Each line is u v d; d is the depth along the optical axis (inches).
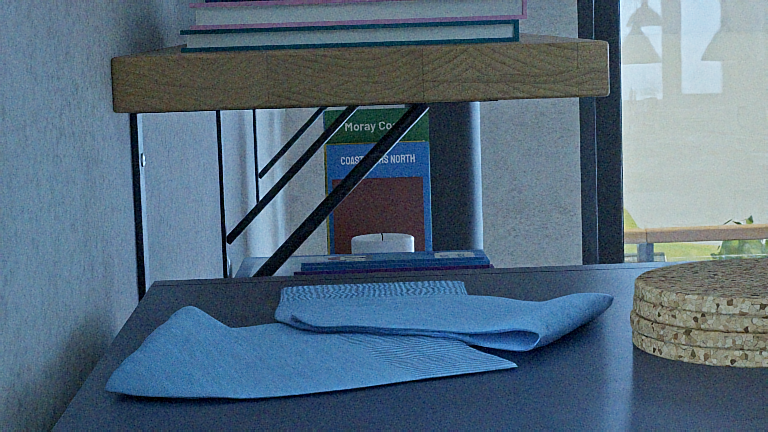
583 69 34.57
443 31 36.99
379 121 85.63
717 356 23.80
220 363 23.86
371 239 77.52
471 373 23.90
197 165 53.88
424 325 25.73
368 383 23.17
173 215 45.80
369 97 34.52
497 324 25.44
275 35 37.05
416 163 83.31
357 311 27.64
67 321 27.97
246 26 36.82
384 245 75.59
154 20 42.84
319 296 30.30
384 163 83.27
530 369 24.03
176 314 26.24
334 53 34.40
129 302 35.96
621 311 28.36
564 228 141.57
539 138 140.67
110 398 23.08
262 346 25.34
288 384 23.14
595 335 26.36
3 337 22.77
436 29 36.99
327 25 36.89
